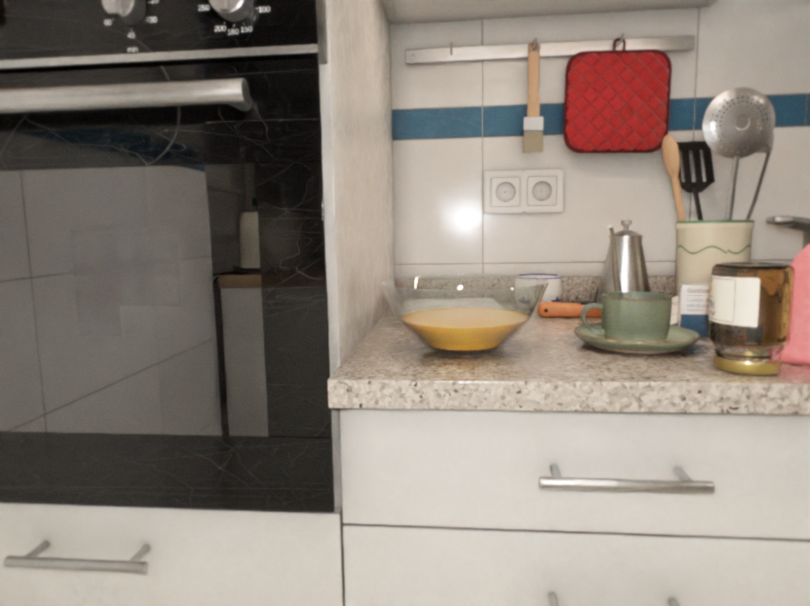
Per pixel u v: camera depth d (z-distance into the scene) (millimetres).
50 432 658
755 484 606
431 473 641
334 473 674
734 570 620
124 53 594
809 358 618
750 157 1103
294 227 599
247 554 676
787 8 1064
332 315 650
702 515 616
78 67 610
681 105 1103
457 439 633
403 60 1145
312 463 630
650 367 624
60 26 597
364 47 836
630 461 617
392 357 695
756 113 892
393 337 821
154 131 601
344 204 687
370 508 654
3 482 672
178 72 591
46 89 547
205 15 581
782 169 1100
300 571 672
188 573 687
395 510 651
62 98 544
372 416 639
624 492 622
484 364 651
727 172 1110
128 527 688
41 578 709
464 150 1155
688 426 606
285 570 674
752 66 1082
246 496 643
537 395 577
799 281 613
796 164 1096
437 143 1159
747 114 892
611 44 1089
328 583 671
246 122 590
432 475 641
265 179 596
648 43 1082
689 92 1099
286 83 581
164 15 585
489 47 1111
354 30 758
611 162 1129
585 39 1106
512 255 1171
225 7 546
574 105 1086
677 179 989
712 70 1090
